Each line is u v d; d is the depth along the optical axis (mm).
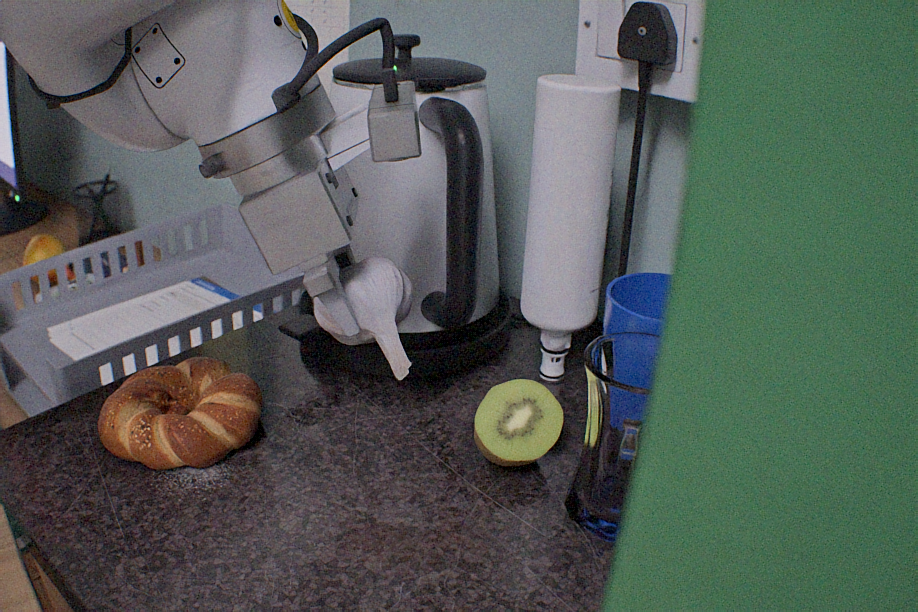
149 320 778
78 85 327
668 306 114
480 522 437
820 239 94
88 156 1277
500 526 434
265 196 391
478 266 505
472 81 537
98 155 1246
